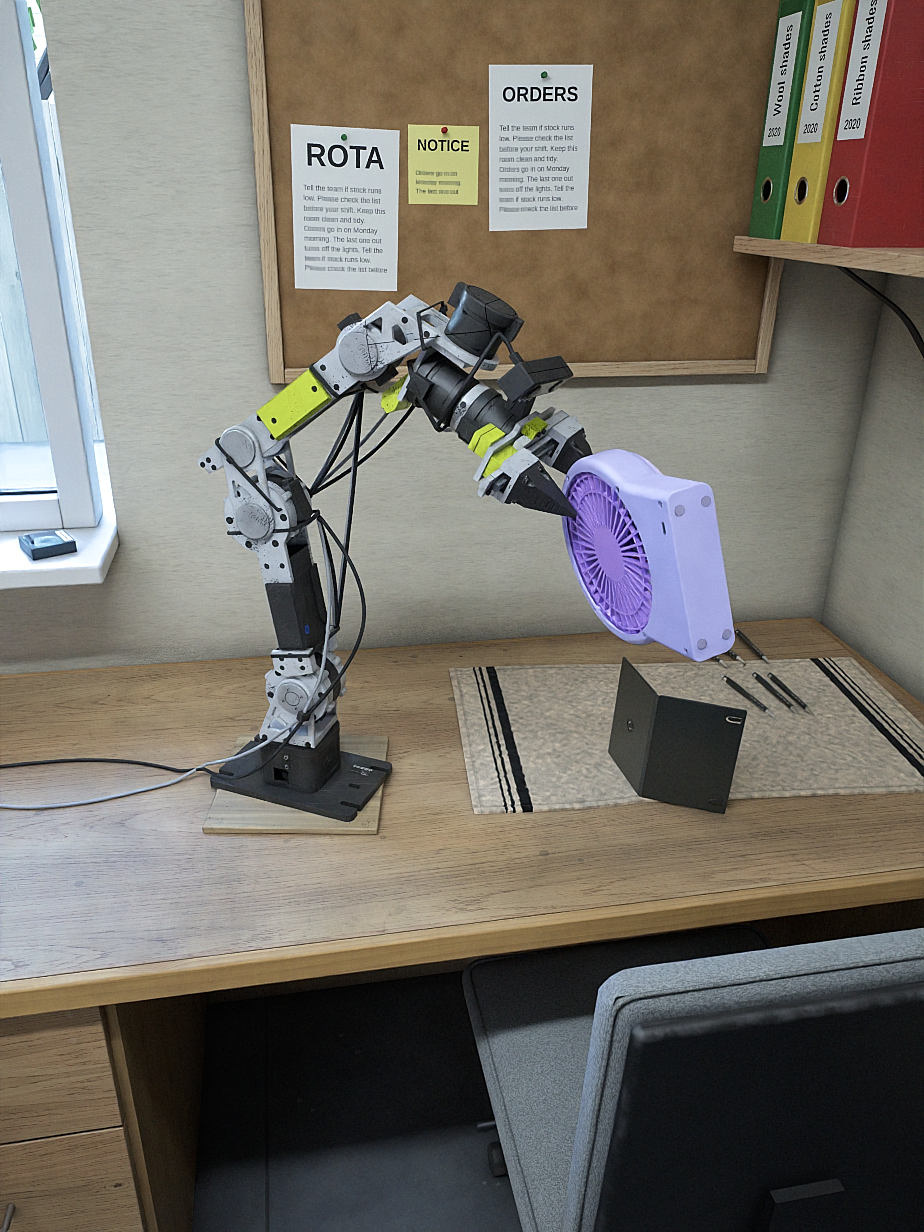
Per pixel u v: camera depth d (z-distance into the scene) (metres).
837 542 1.707
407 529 1.546
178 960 0.964
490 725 1.386
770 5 1.307
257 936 0.996
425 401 0.964
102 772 1.269
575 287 1.418
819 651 1.633
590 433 1.536
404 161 1.303
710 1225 0.884
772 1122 0.814
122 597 1.504
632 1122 0.773
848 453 1.639
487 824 1.176
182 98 1.237
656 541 0.797
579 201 1.366
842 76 1.138
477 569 1.600
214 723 1.388
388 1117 1.620
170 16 1.198
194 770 1.248
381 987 1.883
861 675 1.545
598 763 1.297
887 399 1.540
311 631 1.137
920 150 1.101
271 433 1.016
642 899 1.056
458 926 1.013
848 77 1.110
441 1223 1.455
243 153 1.276
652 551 0.810
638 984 0.742
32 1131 1.032
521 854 1.124
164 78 1.224
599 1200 0.848
